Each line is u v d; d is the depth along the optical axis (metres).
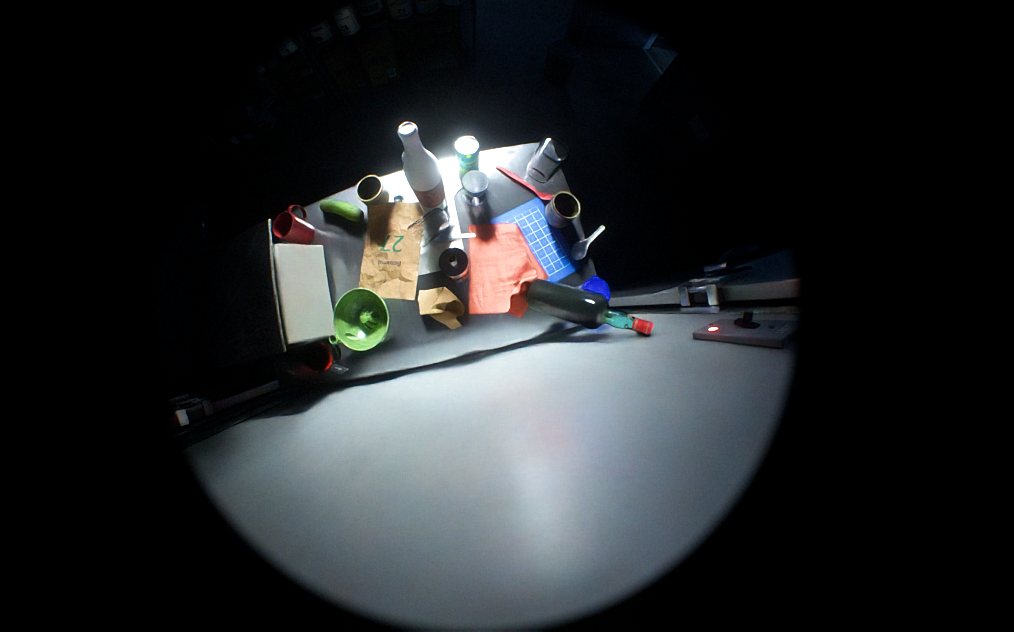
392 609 0.058
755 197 1.191
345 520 0.116
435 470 0.166
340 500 0.137
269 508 0.123
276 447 0.240
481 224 0.587
